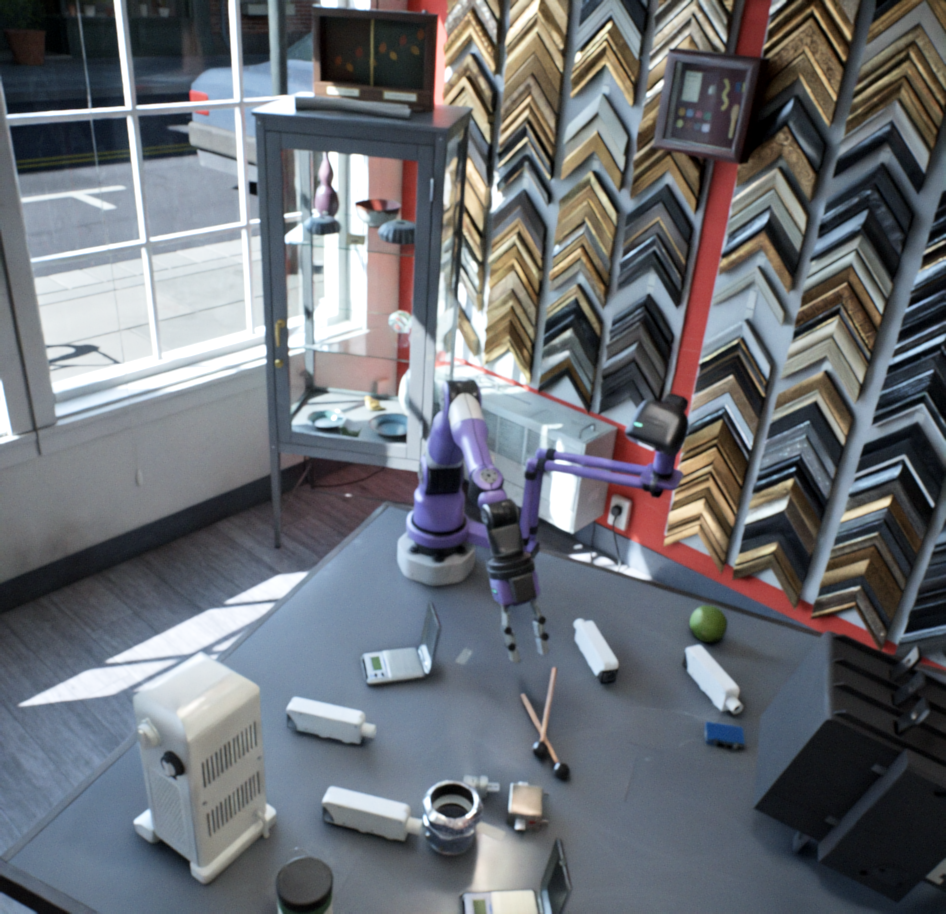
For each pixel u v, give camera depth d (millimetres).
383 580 1740
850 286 2444
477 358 3501
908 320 2367
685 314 2839
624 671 1553
